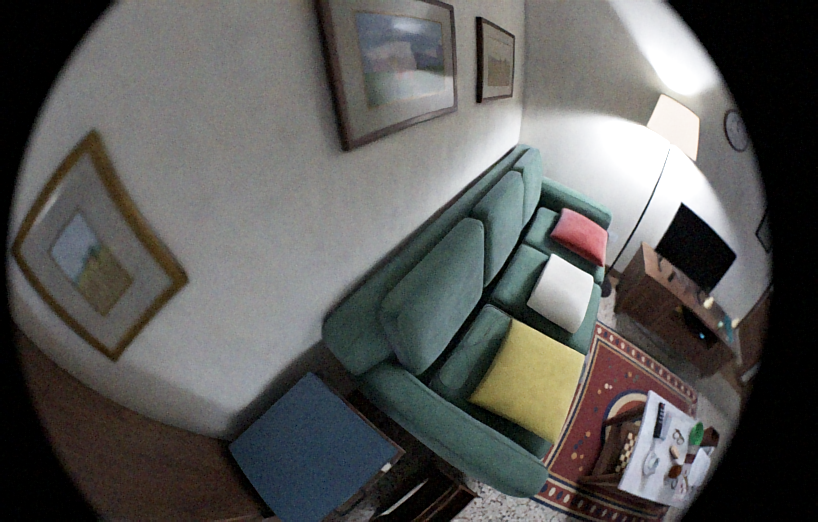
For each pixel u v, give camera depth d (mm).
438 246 737
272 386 665
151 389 311
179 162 250
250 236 423
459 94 708
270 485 393
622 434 632
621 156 960
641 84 525
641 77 492
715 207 416
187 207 295
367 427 530
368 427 550
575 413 926
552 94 1075
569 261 1156
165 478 196
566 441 835
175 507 150
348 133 453
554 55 856
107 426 144
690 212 573
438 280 667
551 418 581
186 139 241
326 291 681
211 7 126
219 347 455
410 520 590
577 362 689
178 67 161
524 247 1262
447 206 1037
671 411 401
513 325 870
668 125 432
